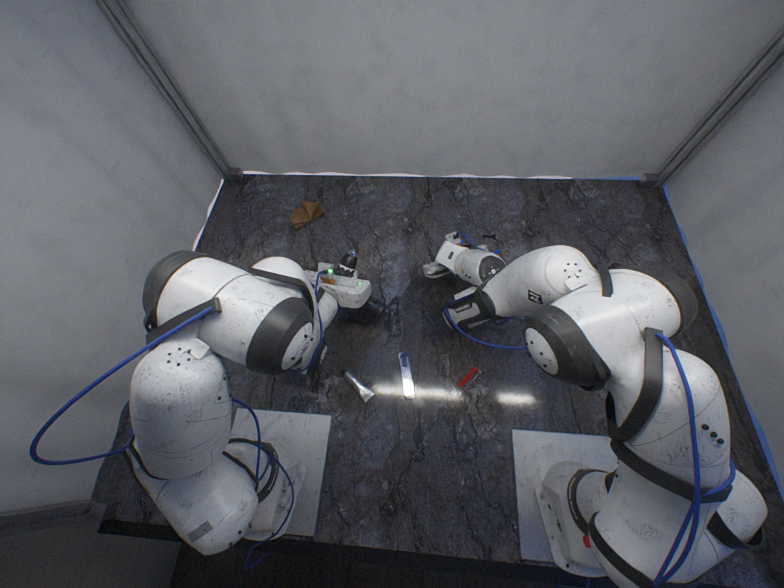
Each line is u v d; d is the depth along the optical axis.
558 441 0.828
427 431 0.868
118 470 0.865
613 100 0.967
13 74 0.656
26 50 0.670
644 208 1.155
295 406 0.914
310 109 1.072
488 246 1.118
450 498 0.798
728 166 0.940
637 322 0.389
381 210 1.214
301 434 0.867
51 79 0.717
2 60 0.638
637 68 0.883
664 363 0.364
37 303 0.710
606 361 0.384
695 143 1.020
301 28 0.858
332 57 0.913
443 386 0.918
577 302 0.414
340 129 1.122
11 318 0.667
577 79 0.924
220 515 0.472
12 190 0.662
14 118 0.656
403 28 0.841
